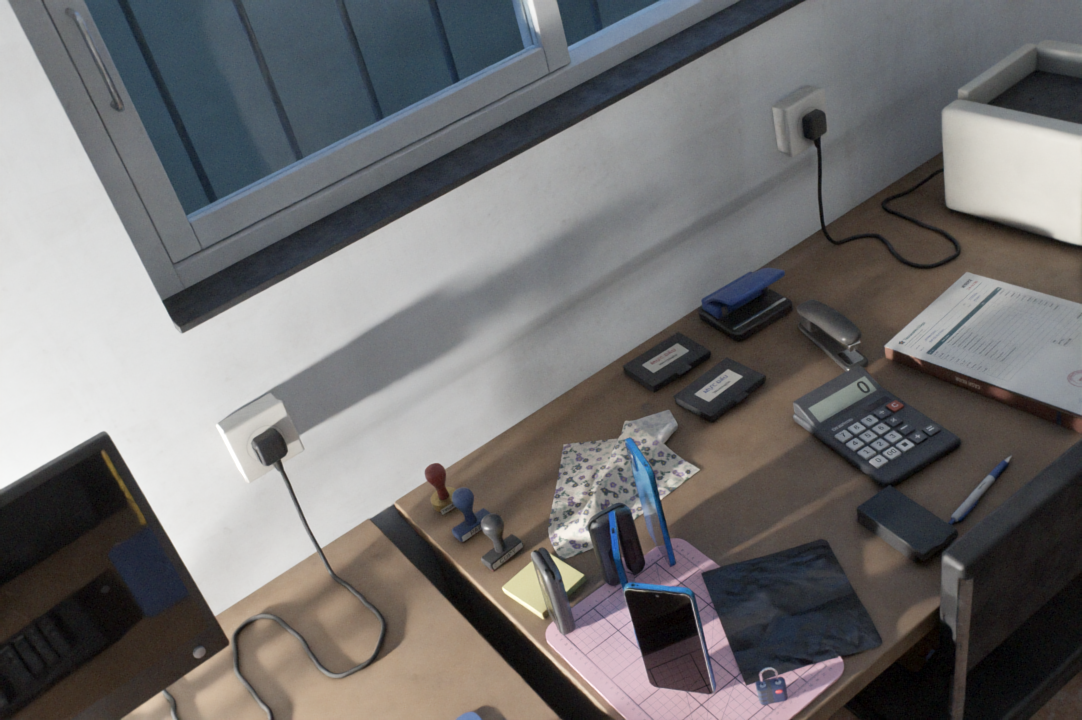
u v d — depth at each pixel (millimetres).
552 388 1800
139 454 1448
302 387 1546
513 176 1616
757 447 1607
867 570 1390
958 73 2084
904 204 2013
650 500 1416
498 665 1405
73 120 1327
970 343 1637
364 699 1412
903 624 1317
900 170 2089
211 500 1529
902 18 1949
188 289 1467
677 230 1831
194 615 1369
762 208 1922
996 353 1608
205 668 1515
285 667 1484
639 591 1226
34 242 1287
